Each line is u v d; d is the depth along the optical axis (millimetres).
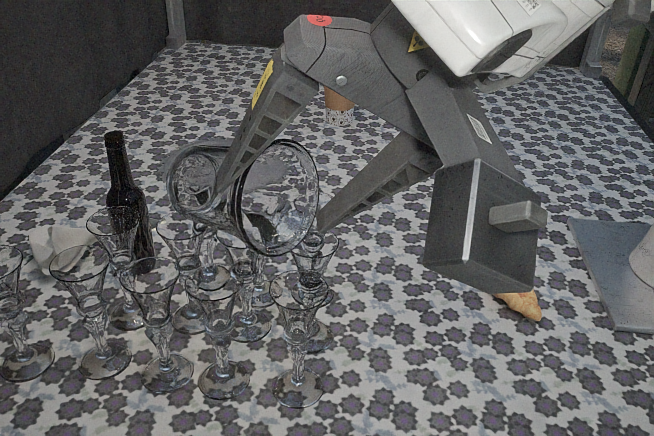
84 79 1298
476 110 264
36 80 1153
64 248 872
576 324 820
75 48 1252
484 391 714
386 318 816
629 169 1218
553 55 265
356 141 1282
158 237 957
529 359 761
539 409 695
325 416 675
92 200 1043
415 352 764
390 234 988
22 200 1035
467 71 216
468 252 206
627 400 711
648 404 707
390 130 1337
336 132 1317
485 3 212
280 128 319
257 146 333
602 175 1192
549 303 855
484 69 234
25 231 958
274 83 295
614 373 746
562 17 238
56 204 1028
